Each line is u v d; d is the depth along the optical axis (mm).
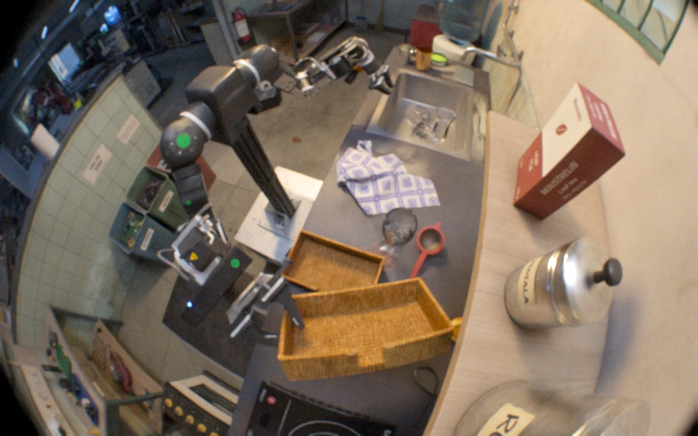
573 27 301
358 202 724
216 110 434
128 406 712
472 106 935
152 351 1164
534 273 160
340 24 2578
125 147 1114
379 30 2695
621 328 148
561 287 123
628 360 114
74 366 384
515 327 186
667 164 116
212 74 423
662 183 126
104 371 774
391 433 419
